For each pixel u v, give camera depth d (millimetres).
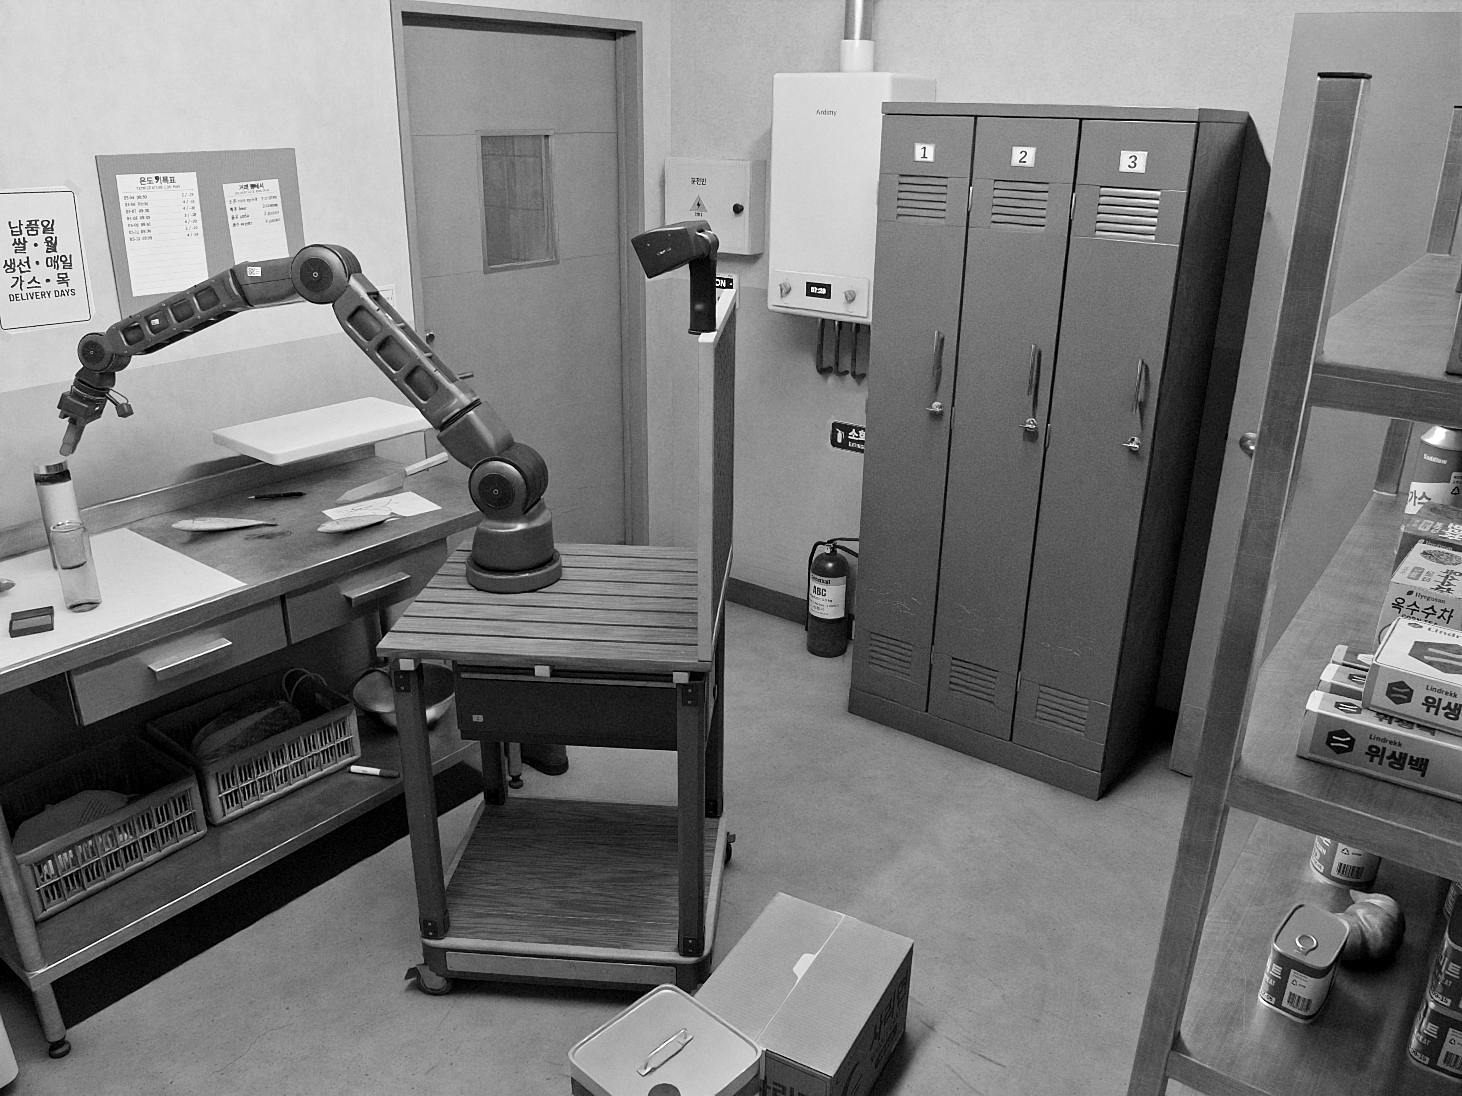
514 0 3212
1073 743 3077
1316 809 924
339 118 2860
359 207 2969
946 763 3262
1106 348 2713
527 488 2240
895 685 3392
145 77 2451
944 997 2387
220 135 2621
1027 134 2680
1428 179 2423
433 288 3321
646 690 2385
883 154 2923
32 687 2179
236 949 2488
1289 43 2675
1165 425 2767
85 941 2185
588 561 2455
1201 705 3111
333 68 2812
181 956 2461
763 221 3737
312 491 2851
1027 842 2907
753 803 3063
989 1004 2368
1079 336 2746
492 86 3318
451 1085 2149
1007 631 3105
